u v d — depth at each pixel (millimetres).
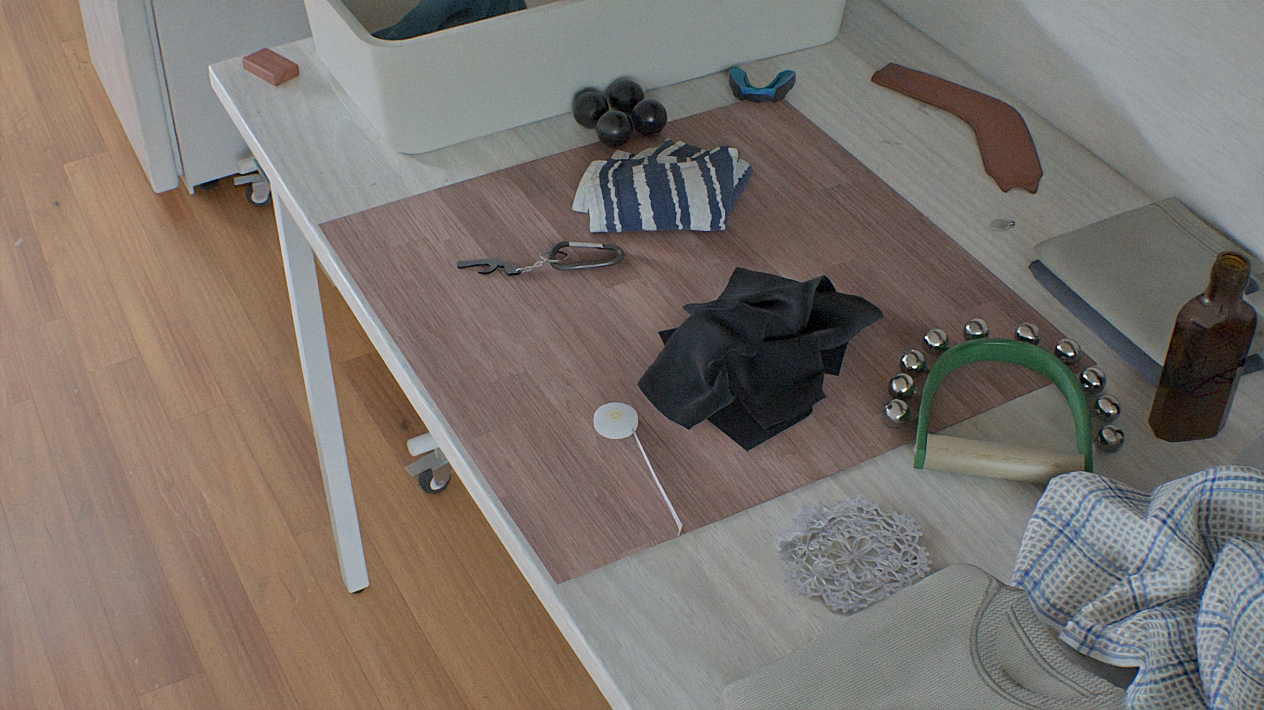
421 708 1919
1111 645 947
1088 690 908
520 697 1934
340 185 1387
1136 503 1039
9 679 1937
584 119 1441
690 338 1175
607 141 1415
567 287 1266
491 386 1171
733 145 1433
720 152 1348
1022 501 1077
